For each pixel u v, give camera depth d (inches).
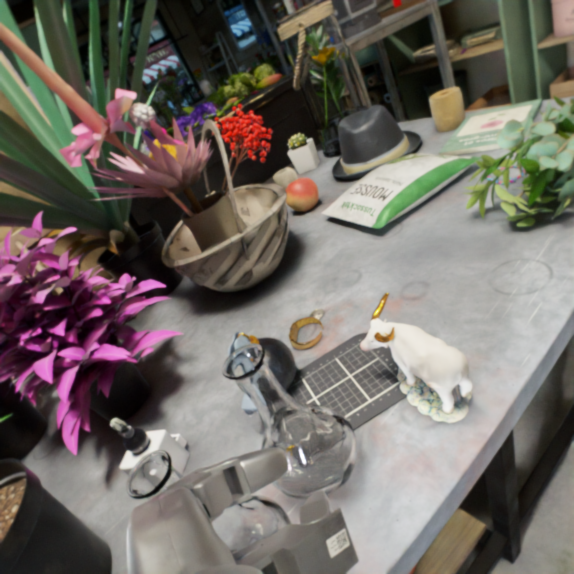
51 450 25.52
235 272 25.87
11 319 19.82
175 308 33.22
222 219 26.67
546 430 36.82
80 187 27.21
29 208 23.74
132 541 5.76
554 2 65.82
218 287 27.94
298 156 44.89
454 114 35.38
